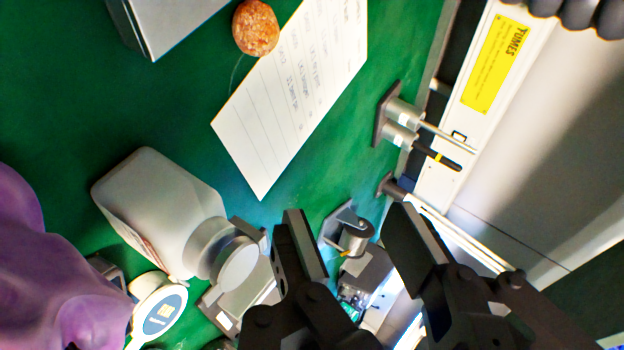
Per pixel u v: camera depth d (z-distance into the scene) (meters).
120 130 0.244
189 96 0.274
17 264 0.148
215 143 0.326
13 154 0.201
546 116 0.678
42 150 0.212
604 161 0.676
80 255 0.167
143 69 0.233
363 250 0.752
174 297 0.360
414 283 0.156
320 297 0.122
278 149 0.416
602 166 0.685
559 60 0.597
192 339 0.527
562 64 0.599
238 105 0.321
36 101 0.195
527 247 0.964
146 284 0.341
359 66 0.456
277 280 0.147
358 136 0.588
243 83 0.311
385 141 0.715
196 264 0.242
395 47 0.508
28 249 0.157
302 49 0.347
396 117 0.587
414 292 0.157
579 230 0.824
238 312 0.494
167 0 0.194
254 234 0.255
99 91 0.218
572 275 0.812
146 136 0.264
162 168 0.250
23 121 0.196
